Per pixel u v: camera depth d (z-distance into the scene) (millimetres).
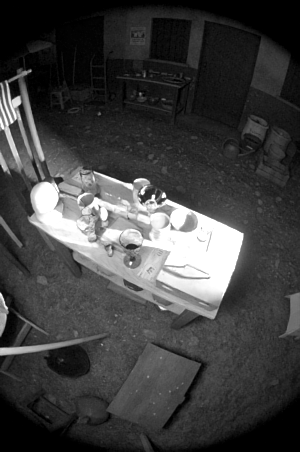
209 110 3168
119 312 1494
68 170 2320
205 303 715
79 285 1589
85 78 3556
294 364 1189
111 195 1056
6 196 2074
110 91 3599
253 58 1965
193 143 2750
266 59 1815
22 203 1349
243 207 2141
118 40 2503
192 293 714
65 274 1629
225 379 1198
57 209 967
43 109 3471
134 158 2470
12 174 2288
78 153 2514
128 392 925
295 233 1994
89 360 1256
